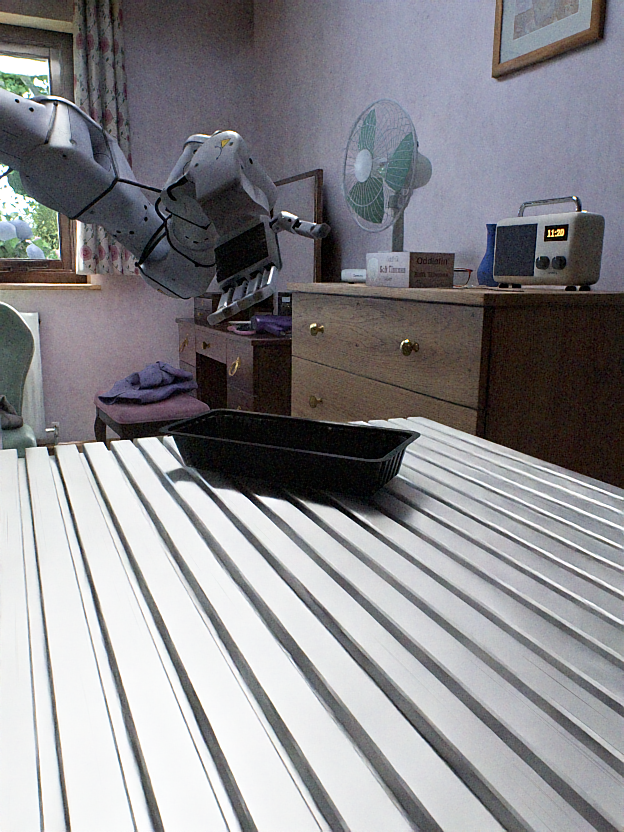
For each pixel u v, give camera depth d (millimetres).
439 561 527
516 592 480
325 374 1822
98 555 529
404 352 1399
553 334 1284
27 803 284
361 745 333
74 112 1045
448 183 2050
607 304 1309
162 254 1193
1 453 813
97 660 390
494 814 295
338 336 1735
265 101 3313
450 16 1984
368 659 396
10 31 3100
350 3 2501
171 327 3505
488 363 1241
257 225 845
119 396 2652
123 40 3158
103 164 1085
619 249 1510
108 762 308
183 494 675
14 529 579
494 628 429
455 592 488
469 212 1971
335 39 2625
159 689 361
